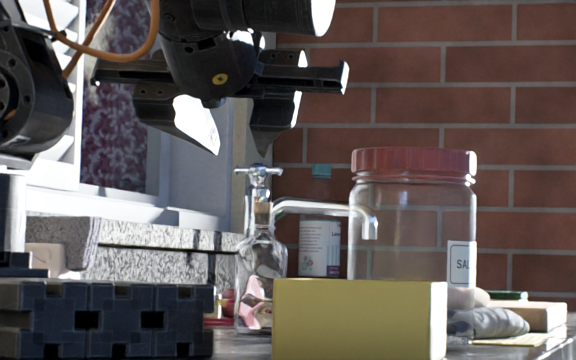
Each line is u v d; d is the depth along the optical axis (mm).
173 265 1851
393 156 944
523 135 2299
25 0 1565
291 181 2390
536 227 2285
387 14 2367
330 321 771
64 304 748
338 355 769
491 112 2314
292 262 2380
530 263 2284
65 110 927
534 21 2307
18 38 891
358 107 2369
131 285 773
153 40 867
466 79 2328
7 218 898
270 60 969
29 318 737
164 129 987
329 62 2387
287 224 2386
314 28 861
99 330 760
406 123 2348
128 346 771
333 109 2380
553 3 2301
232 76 934
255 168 1993
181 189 2248
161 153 2212
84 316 774
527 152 2296
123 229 1661
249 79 950
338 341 770
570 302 2264
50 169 1614
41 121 898
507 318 1123
